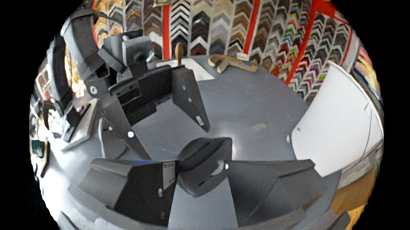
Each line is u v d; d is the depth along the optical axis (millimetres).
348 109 81
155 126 272
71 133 180
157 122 281
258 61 1474
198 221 154
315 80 1154
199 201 179
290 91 505
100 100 321
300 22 728
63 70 78
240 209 63
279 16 772
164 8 706
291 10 599
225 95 379
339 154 114
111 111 91
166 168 75
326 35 504
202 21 932
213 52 1324
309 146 202
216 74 478
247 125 304
